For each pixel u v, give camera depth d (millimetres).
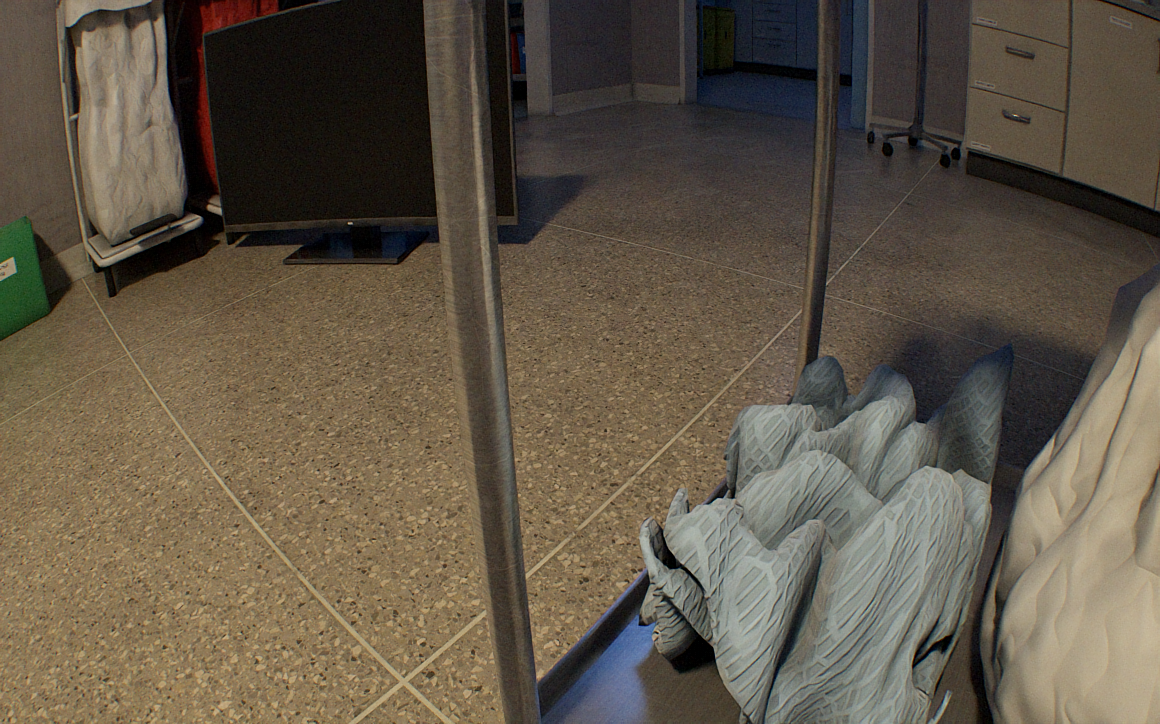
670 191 2064
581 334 1210
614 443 917
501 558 280
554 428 954
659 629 355
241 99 1558
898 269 1467
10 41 1300
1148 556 183
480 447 256
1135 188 1882
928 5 2729
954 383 1006
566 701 374
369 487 842
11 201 1473
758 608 291
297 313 1349
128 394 1062
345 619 644
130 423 973
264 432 954
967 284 1388
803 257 1534
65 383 1105
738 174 2271
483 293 233
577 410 993
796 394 535
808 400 525
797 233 1693
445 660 604
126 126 1462
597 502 811
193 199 1985
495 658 313
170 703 515
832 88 502
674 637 343
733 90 4711
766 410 426
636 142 2800
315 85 1512
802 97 4522
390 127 1529
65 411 1005
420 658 605
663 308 1296
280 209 1673
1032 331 1166
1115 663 181
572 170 2351
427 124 1511
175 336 1282
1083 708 190
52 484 805
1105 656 187
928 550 282
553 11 3375
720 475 845
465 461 264
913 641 273
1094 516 233
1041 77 2049
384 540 754
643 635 418
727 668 297
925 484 290
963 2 2592
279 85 1526
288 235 1870
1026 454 817
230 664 573
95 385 1095
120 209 1512
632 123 3261
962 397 415
